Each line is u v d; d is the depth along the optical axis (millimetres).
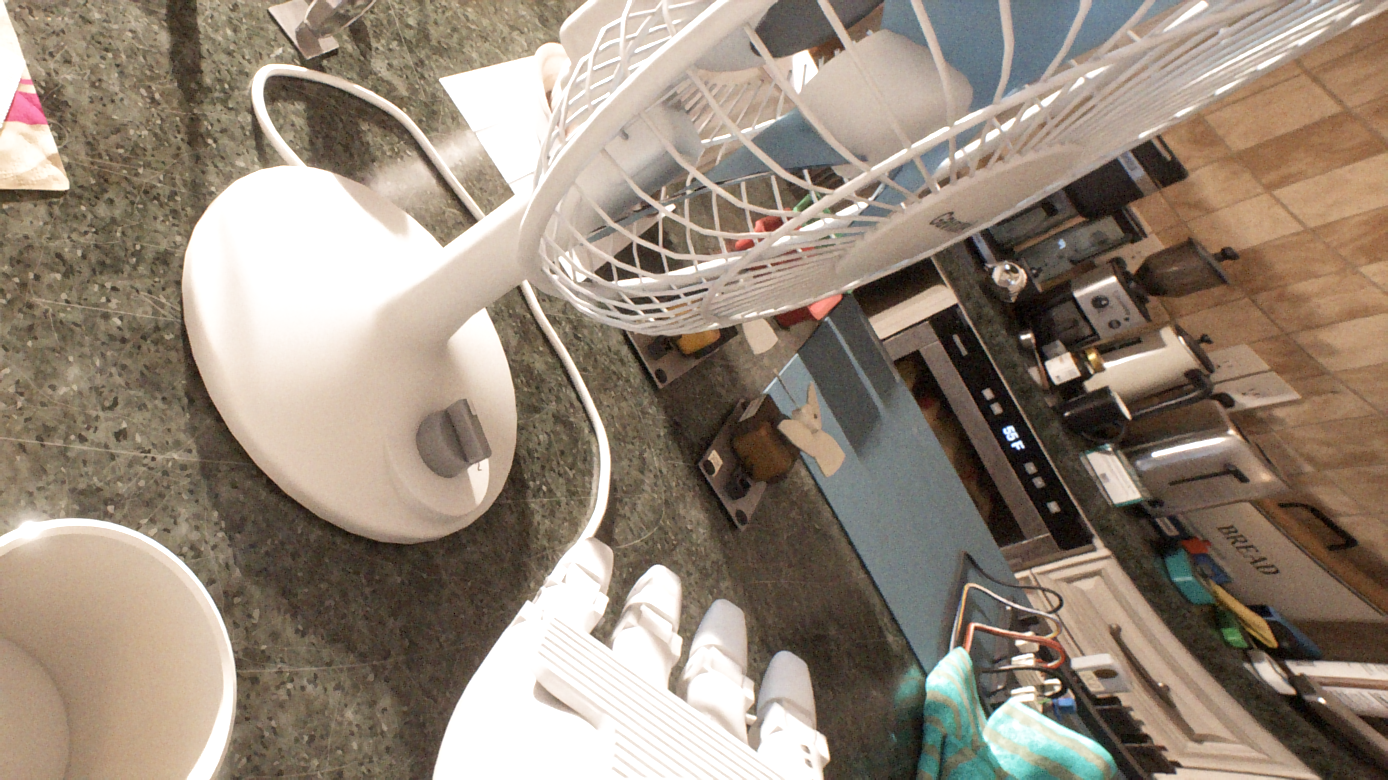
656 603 232
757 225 897
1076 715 1039
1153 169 1756
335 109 563
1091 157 299
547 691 134
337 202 486
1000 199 286
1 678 293
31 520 328
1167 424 1955
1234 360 2118
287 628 380
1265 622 1977
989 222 356
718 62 342
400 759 390
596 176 365
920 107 279
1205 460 1861
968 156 397
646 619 222
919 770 702
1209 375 2137
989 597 1011
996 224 1904
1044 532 1888
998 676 903
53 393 355
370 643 405
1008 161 256
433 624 435
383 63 624
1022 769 743
